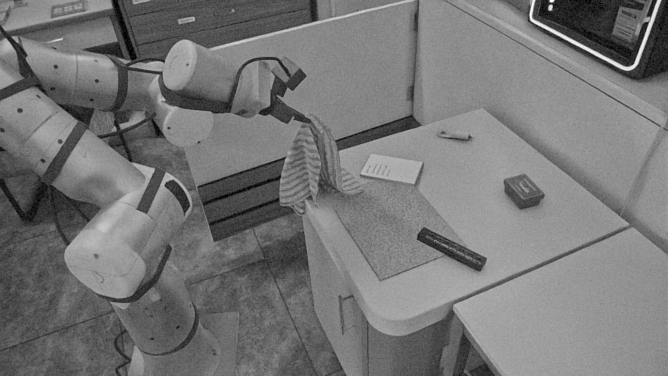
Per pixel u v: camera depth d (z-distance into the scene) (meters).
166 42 2.562
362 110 2.004
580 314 0.986
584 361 0.909
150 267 0.771
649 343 0.928
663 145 1.062
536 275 1.065
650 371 0.886
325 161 1.232
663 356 0.906
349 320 1.339
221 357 1.030
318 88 1.843
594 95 1.196
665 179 1.082
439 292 1.046
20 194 2.570
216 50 1.578
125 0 2.360
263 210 2.055
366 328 1.253
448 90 1.805
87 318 1.955
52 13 2.354
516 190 1.216
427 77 1.916
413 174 1.320
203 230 2.299
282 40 1.662
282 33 1.647
